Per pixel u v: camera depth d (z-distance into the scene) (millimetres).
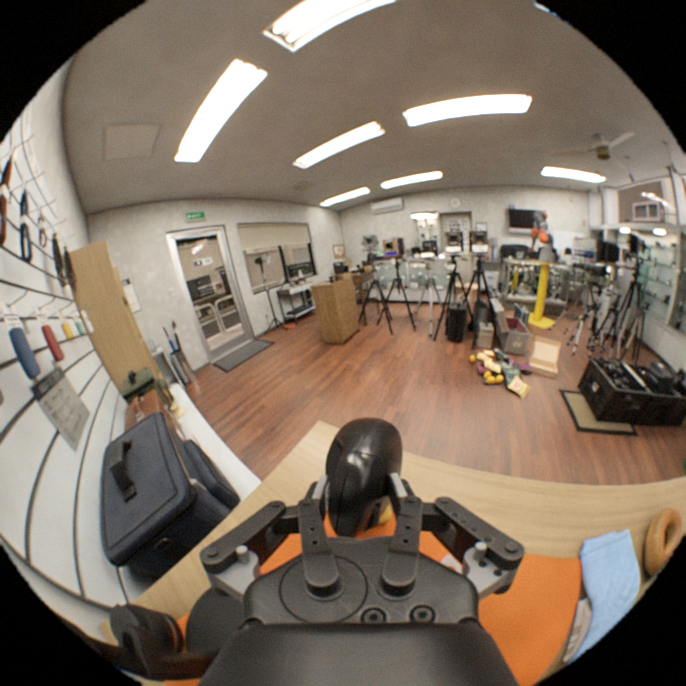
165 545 128
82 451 188
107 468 188
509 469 670
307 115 1005
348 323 2471
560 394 917
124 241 1280
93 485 160
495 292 1887
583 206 1500
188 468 275
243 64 346
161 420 346
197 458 343
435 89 647
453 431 1016
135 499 153
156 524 133
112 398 555
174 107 438
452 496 163
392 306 3686
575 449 546
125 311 728
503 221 2812
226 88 509
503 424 929
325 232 4497
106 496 135
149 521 131
